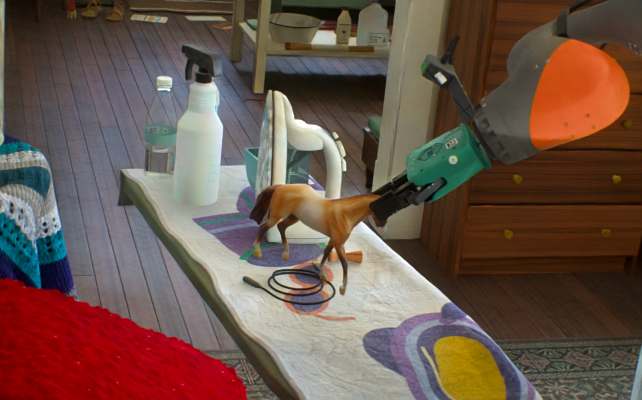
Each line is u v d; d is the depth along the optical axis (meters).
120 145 5.501
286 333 1.989
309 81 6.780
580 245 4.554
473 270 4.554
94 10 7.639
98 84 6.337
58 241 2.979
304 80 6.789
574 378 3.870
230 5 8.293
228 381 1.684
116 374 1.524
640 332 4.240
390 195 1.787
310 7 8.104
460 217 4.421
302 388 1.828
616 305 4.428
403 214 4.767
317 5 8.091
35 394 1.413
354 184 5.329
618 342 4.137
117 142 5.534
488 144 1.728
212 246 2.283
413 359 1.949
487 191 4.377
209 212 2.436
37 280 2.862
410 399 1.831
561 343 4.088
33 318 1.580
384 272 2.248
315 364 1.902
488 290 4.440
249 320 2.016
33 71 6.439
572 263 4.651
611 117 1.705
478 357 1.970
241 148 5.623
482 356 1.970
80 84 6.306
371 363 1.923
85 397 1.453
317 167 5.486
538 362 3.946
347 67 7.140
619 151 4.457
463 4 4.396
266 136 2.277
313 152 5.671
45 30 7.246
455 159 1.731
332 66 7.124
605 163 4.456
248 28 6.839
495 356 1.960
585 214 4.512
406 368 1.919
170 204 2.453
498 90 1.738
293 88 6.621
